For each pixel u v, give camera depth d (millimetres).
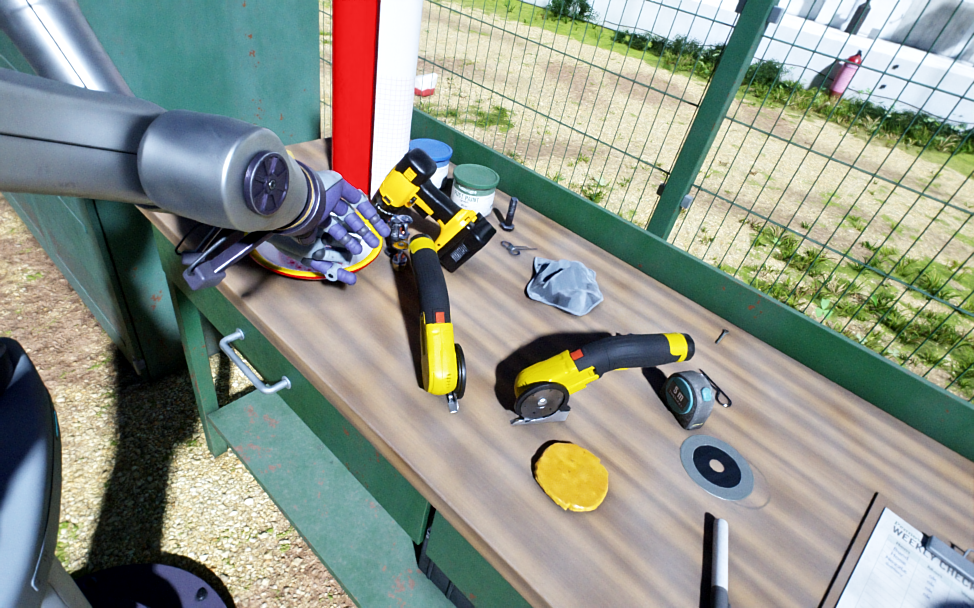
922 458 785
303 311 791
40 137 281
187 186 329
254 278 829
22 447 619
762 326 934
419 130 1328
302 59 1470
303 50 1458
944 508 717
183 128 332
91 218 1282
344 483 1310
